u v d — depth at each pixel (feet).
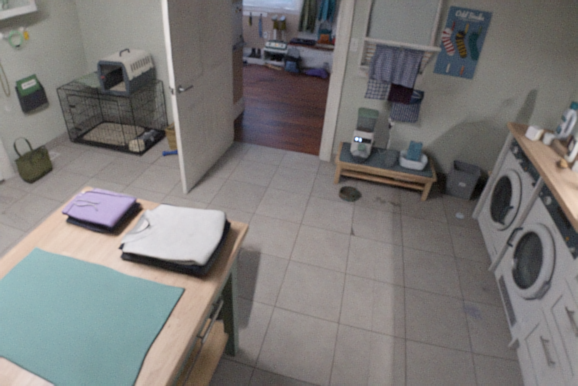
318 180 10.780
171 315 3.321
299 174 11.010
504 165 8.338
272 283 7.340
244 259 7.866
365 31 9.166
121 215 4.285
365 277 7.611
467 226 9.264
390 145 10.949
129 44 11.450
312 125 14.206
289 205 9.633
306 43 19.892
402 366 5.897
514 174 7.522
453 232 9.031
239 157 11.702
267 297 7.034
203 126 9.900
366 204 9.872
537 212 6.419
